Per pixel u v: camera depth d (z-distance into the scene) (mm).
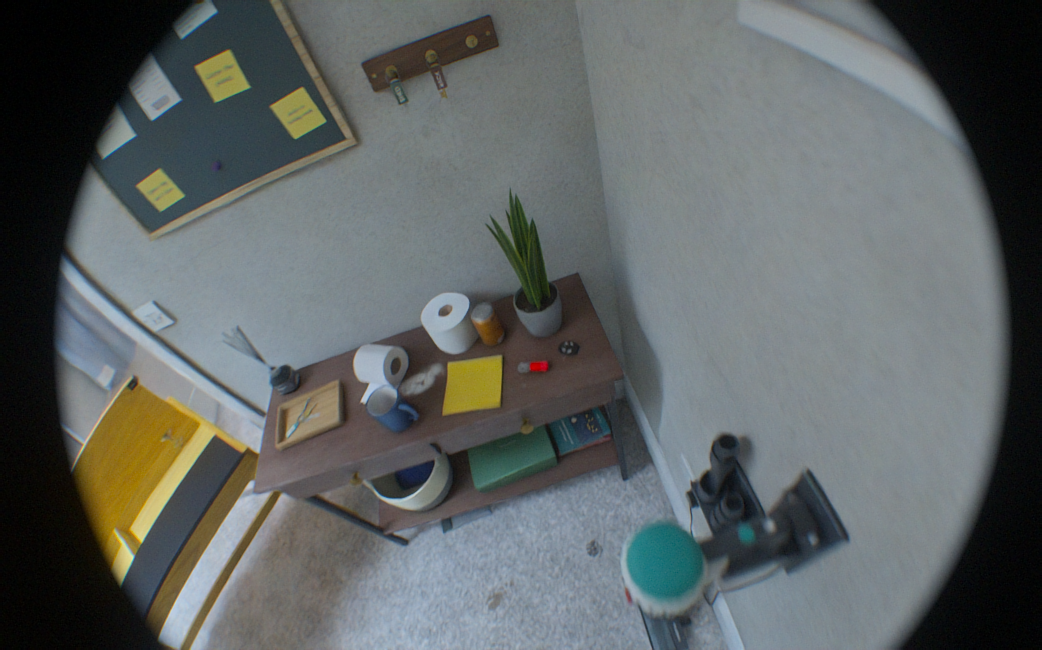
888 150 233
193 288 977
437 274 1128
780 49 292
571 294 1156
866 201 268
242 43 630
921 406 270
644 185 733
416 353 1163
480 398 1010
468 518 1652
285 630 1525
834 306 343
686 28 410
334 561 1667
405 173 902
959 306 216
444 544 1613
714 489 747
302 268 1018
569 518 1564
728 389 657
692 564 409
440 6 681
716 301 595
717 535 454
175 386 2127
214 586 1560
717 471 665
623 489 1580
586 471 1457
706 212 532
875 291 288
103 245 820
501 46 754
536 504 1626
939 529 269
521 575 1479
